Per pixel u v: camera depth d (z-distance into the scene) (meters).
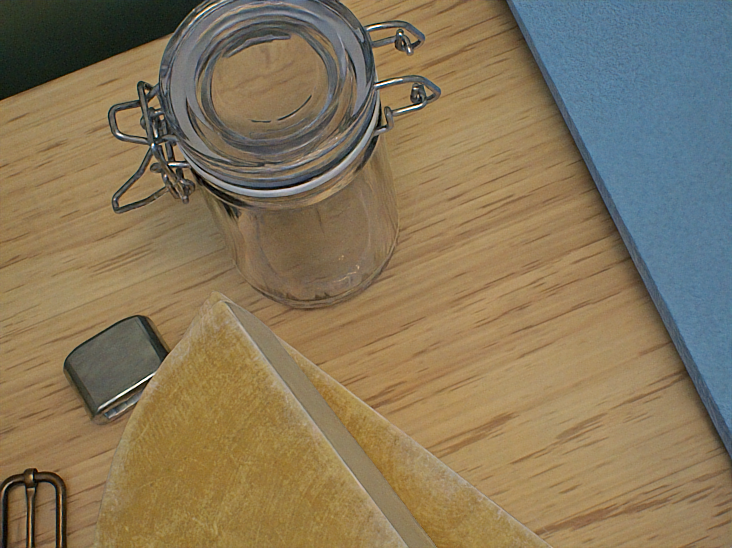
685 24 0.431
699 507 0.404
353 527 0.294
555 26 0.434
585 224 0.434
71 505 0.419
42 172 0.455
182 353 0.317
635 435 0.412
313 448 0.301
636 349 0.420
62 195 0.452
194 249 0.442
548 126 0.446
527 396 0.418
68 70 0.498
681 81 0.425
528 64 0.453
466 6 0.462
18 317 0.439
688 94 0.424
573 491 0.408
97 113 0.460
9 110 0.463
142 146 0.455
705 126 0.420
